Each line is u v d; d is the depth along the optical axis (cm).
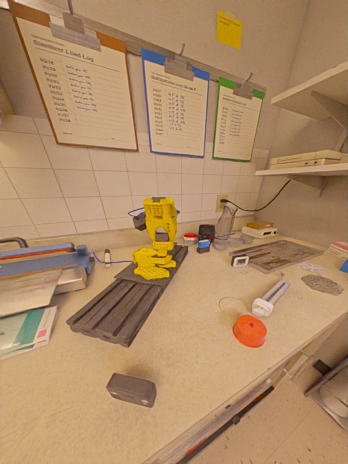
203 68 51.1
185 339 26.9
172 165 61.2
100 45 38.9
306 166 48.0
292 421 66.7
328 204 64.7
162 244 39.8
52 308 32.5
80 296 37.4
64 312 32.7
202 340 26.7
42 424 17.3
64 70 38.2
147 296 32.7
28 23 33.3
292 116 68.3
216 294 38.0
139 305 31.0
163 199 31.6
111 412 18.3
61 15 35.1
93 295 37.7
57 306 34.3
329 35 53.6
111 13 38.4
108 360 23.7
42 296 31.4
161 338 27.1
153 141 53.6
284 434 63.3
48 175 46.7
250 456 58.1
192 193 70.8
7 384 20.8
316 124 62.0
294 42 60.3
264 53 57.5
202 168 67.3
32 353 24.7
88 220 57.1
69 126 43.1
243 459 57.5
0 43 33.8
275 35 56.3
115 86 43.4
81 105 42.2
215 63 52.4
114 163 52.5
